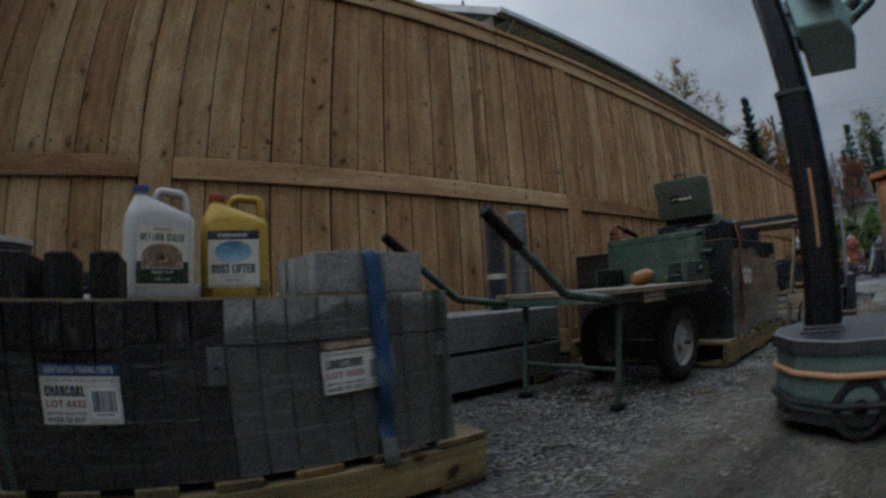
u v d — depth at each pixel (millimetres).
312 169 1997
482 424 1535
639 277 1845
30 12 1207
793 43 1032
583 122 3232
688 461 961
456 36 2599
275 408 783
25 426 498
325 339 858
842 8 860
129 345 639
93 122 1432
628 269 2300
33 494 628
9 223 1195
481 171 2600
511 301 1879
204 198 1728
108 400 596
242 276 1145
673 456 1015
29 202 1256
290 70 1979
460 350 1914
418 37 2433
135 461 611
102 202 1453
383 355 907
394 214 2245
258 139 1873
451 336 1894
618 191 3400
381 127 2247
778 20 1043
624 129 3569
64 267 610
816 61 1037
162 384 669
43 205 1295
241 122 1831
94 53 1422
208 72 1744
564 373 2364
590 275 2730
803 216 1031
